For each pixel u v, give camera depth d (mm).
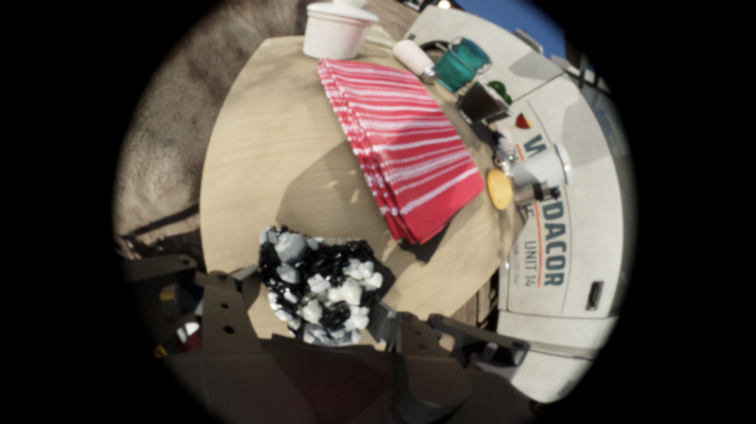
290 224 94
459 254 153
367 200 120
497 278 1610
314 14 54
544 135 342
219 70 202
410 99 156
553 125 270
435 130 160
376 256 114
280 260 66
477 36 333
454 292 142
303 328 66
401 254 123
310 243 75
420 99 166
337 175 113
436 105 176
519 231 281
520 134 474
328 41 100
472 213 177
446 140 165
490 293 809
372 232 117
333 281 67
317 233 100
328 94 114
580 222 228
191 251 338
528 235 541
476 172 166
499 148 254
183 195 218
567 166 141
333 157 114
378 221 120
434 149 149
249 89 86
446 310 134
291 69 109
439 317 63
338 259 75
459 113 237
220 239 68
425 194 128
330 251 77
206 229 62
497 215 216
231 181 77
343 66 121
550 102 225
